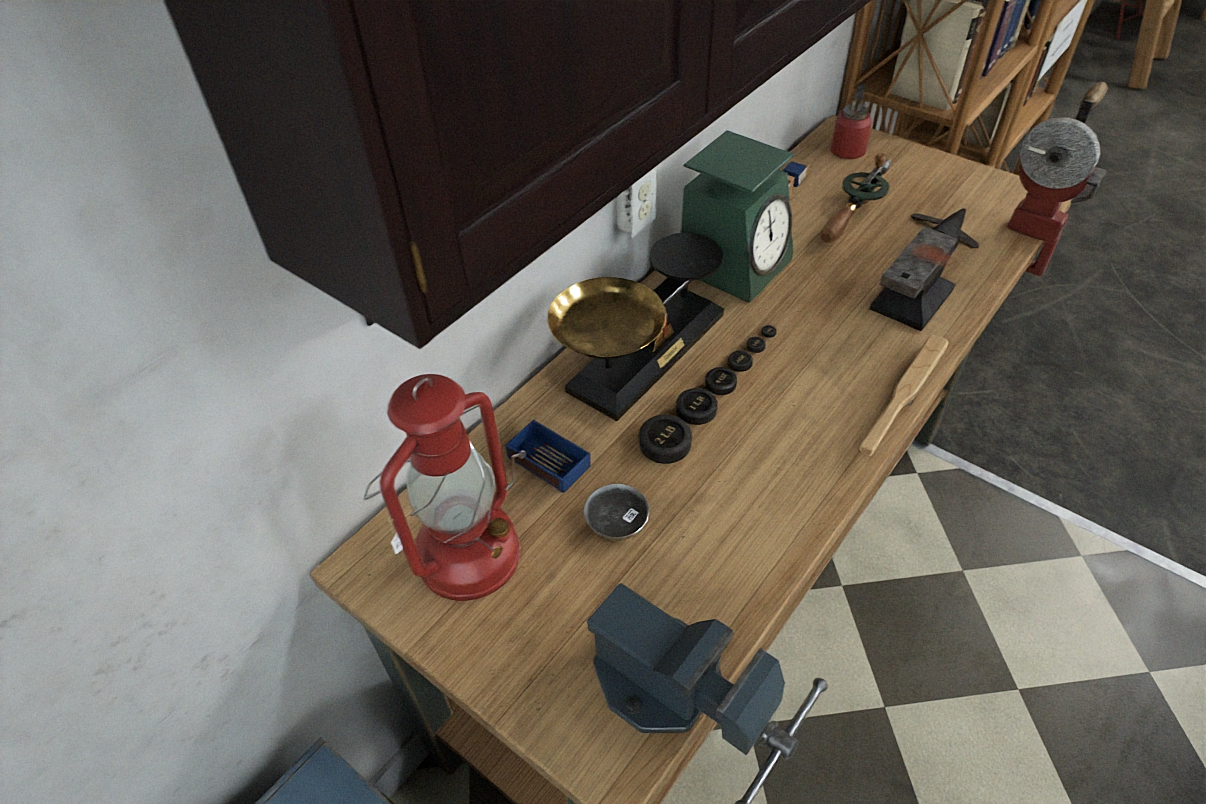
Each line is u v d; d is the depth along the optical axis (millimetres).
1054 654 1919
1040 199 1604
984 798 1718
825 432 1343
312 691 1372
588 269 1466
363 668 1466
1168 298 2707
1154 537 2116
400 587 1180
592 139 896
